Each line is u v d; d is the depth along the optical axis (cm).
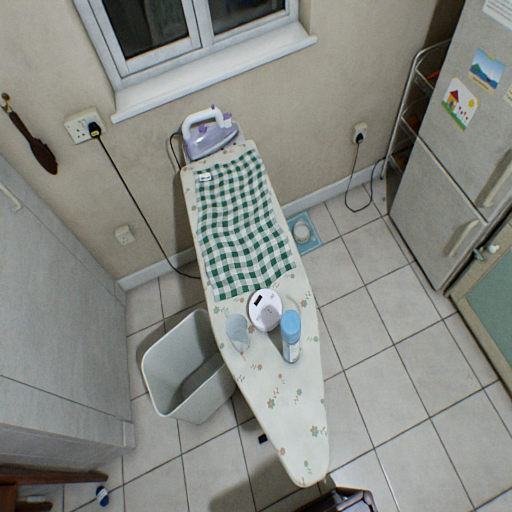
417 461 151.2
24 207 130.4
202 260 109.6
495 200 127.0
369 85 172.4
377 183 230.7
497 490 142.7
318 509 137.1
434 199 162.3
